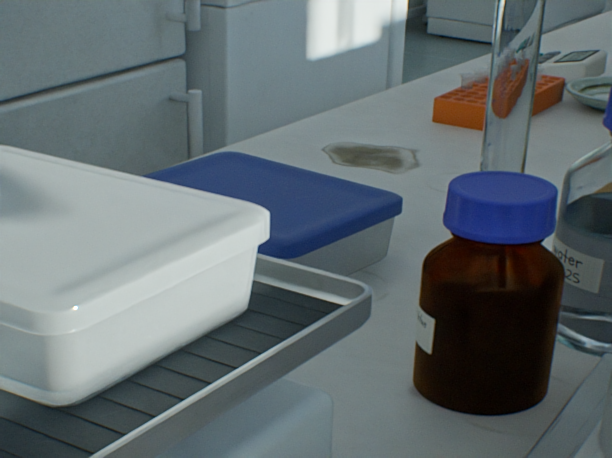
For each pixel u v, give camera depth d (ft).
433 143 3.489
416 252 2.721
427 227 2.867
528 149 3.448
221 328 1.587
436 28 16.339
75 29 6.078
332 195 2.624
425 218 2.922
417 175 3.221
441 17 16.227
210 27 6.766
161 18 6.555
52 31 5.960
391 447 1.952
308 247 2.393
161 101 6.772
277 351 1.451
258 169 2.781
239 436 1.595
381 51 8.076
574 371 2.202
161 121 6.827
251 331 1.580
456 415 2.050
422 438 1.979
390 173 3.234
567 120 3.729
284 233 2.412
